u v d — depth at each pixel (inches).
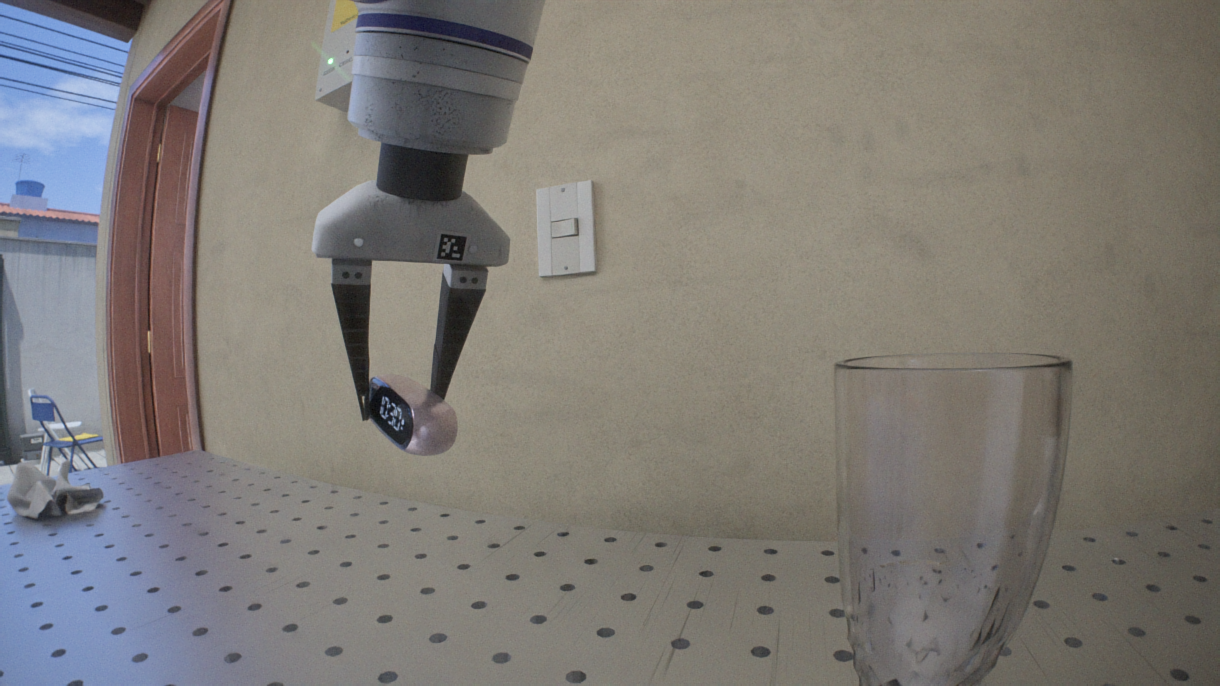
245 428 35.71
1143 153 13.55
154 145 55.32
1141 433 14.23
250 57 35.83
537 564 15.67
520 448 25.47
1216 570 6.63
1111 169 14.39
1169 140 12.80
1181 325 13.24
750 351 21.13
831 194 19.56
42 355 120.82
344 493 23.28
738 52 20.64
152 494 20.08
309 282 31.53
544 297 24.66
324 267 30.85
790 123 20.01
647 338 22.81
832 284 19.74
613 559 15.92
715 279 21.58
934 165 17.78
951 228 17.69
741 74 20.66
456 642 10.89
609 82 23.03
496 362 25.81
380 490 29.51
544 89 24.35
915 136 18.00
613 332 23.40
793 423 20.52
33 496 13.77
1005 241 16.78
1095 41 13.87
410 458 28.36
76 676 6.13
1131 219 14.16
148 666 7.50
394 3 6.82
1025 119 15.93
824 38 19.11
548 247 24.11
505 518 20.23
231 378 36.32
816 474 20.18
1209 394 12.53
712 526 21.93
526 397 25.22
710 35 21.06
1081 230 15.28
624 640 11.02
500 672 9.72
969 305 17.55
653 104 22.26
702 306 21.84
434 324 27.27
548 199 24.03
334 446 31.04
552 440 24.76
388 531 18.39
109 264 50.95
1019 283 16.62
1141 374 14.25
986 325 17.28
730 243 21.28
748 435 21.26
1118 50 13.38
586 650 10.64
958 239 17.60
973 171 17.12
